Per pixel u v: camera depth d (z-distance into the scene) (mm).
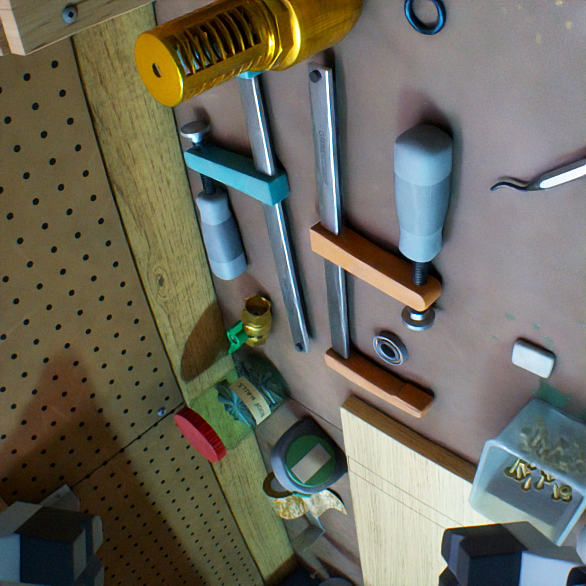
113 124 550
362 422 598
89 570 87
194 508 789
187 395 724
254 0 347
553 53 331
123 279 600
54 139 502
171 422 708
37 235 512
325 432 709
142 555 729
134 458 674
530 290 412
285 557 1053
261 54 353
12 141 472
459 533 96
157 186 609
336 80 443
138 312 626
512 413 479
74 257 548
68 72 496
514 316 432
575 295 390
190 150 569
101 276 578
